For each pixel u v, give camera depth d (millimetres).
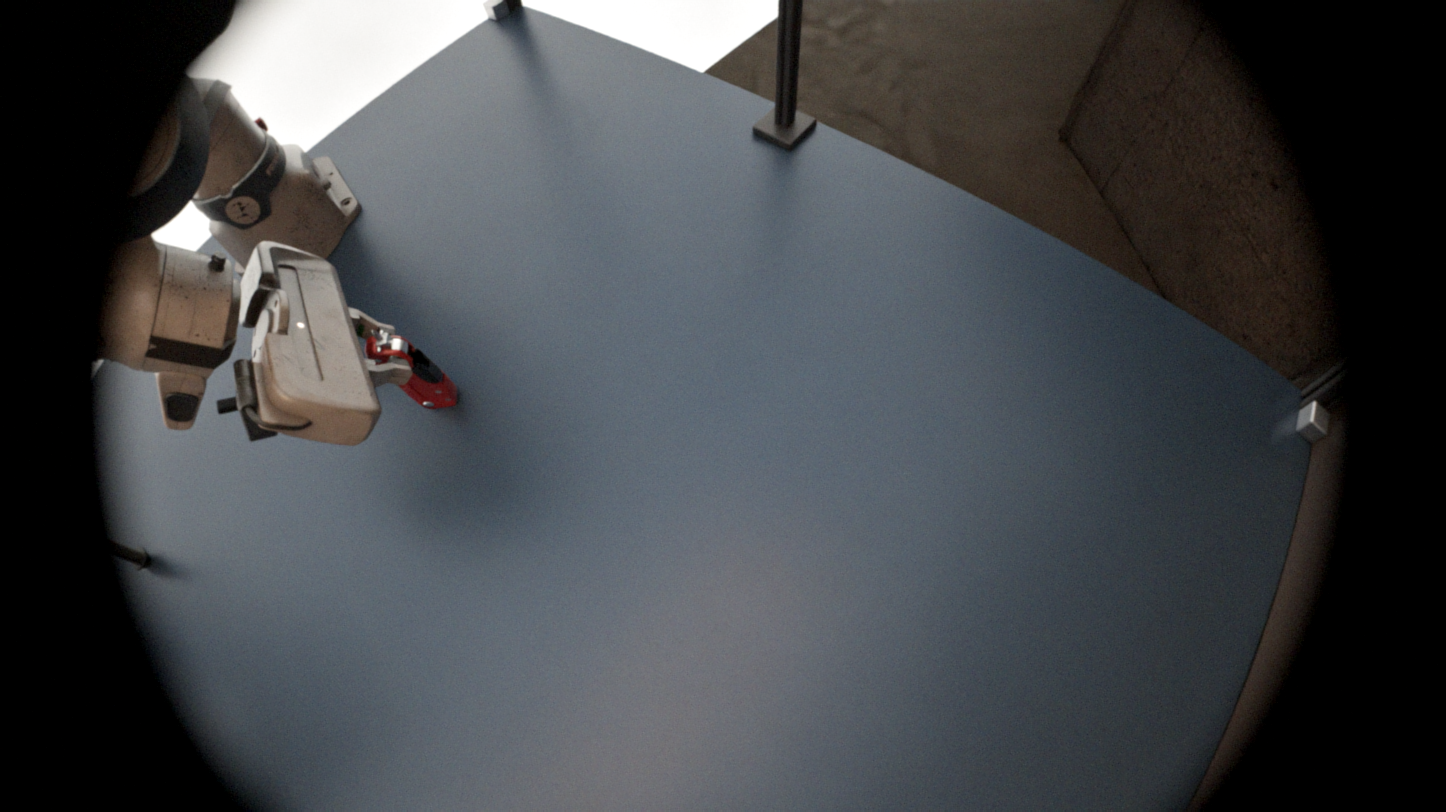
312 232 620
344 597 470
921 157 1826
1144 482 474
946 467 493
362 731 422
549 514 495
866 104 1953
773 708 419
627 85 744
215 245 677
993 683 416
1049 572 448
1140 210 1569
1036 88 1968
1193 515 458
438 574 476
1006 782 385
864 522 476
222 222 549
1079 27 2151
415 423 541
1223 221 1268
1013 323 551
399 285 617
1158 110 1394
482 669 441
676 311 579
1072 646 422
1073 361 530
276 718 426
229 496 518
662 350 560
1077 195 1729
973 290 570
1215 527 452
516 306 594
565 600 462
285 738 418
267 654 450
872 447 504
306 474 524
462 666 443
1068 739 393
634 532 484
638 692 429
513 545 484
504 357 567
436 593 469
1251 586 426
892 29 2156
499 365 563
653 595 460
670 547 476
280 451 536
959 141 1853
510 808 396
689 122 703
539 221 644
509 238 636
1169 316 546
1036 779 383
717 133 691
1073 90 1961
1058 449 493
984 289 570
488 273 616
